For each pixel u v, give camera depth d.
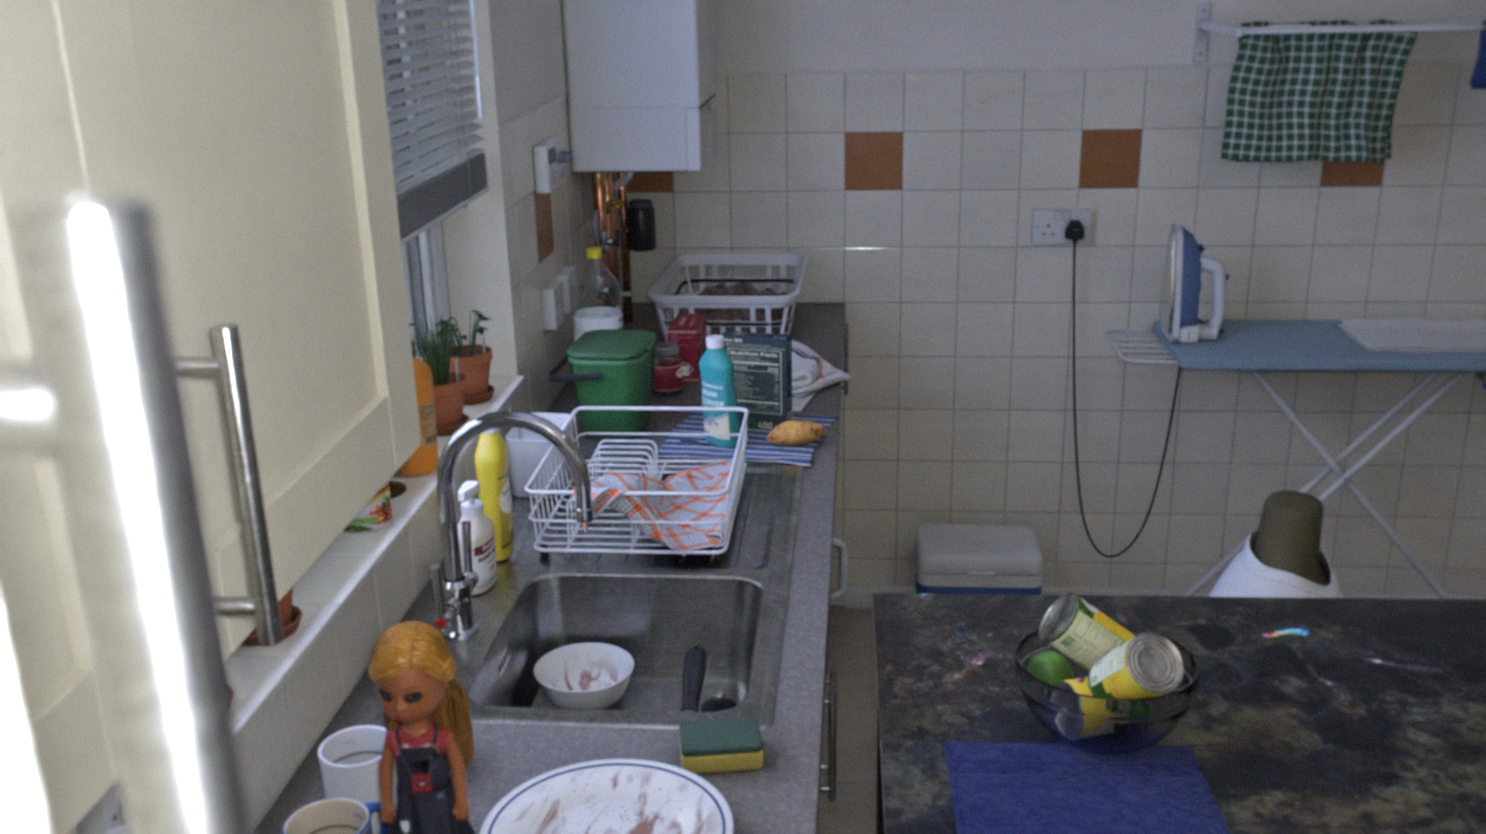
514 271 2.607
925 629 2.075
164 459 0.131
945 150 3.550
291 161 0.833
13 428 0.128
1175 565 3.868
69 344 0.124
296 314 0.842
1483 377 3.278
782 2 3.466
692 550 2.187
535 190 2.762
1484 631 2.029
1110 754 1.735
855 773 3.176
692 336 3.007
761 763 1.584
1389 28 3.035
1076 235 3.537
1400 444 3.697
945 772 1.712
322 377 0.884
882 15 3.455
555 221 2.952
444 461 1.829
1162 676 1.654
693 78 3.009
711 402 2.605
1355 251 3.541
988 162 3.550
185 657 0.136
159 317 0.128
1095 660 1.794
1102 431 3.759
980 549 3.628
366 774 1.449
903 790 1.677
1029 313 3.670
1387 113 3.254
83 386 0.125
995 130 3.523
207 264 0.727
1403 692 1.870
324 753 1.483
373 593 1.864
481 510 2.021
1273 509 2.438
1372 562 3.813
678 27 2.976
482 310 2.597
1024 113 3.502
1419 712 1.820
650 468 2.533
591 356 2.615
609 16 2.982
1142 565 3.877
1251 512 3.797
